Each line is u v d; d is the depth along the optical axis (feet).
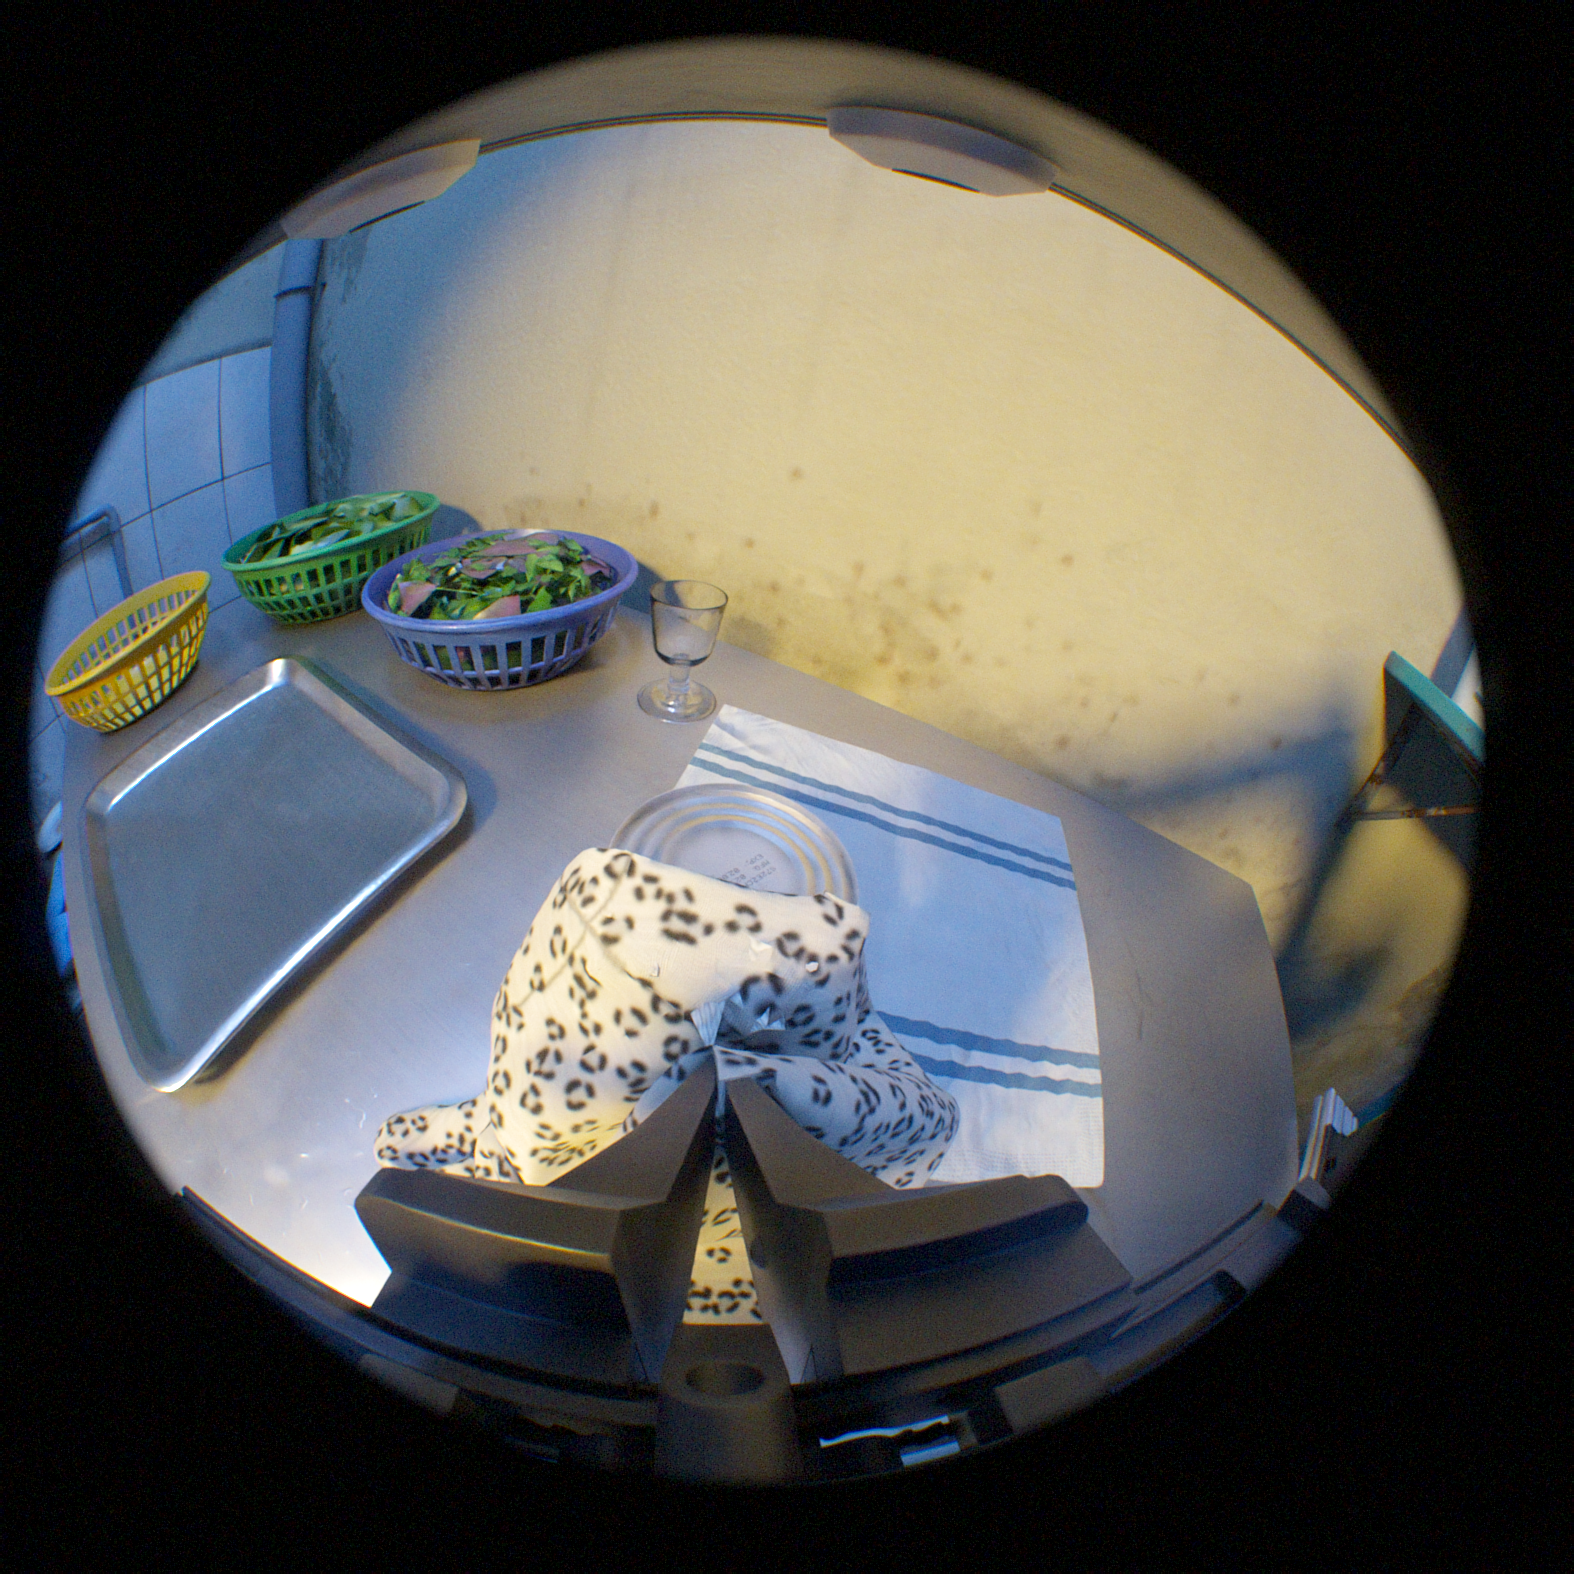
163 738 0.716
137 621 0.882
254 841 0.685
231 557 1.104
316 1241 0.260
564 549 1.338
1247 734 1.026
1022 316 0.801
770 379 1.163
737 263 0.978
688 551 1.570
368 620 1.394
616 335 1.230
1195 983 0.823
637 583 1.720
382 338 1.527
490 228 1.059
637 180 0.853
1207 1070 0.644
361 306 1.443
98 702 0.741
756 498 1.382
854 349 1.030
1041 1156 0.544
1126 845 1.174
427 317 1.388
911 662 1.447
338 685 1.005
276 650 1.177
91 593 1.103
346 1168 0.367
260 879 0.635
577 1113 0.374
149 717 0.800
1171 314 0.597
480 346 1.405
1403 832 0.735
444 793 0.859
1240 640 0.932
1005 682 1.344
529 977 0.449
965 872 1.002
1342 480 0.532
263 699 0.991
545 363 1.368
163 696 0.847
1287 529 0.714
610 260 1.068
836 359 1.064
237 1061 0.393
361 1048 0.508
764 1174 0.187
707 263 1.002
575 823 0.932
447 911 0.725
